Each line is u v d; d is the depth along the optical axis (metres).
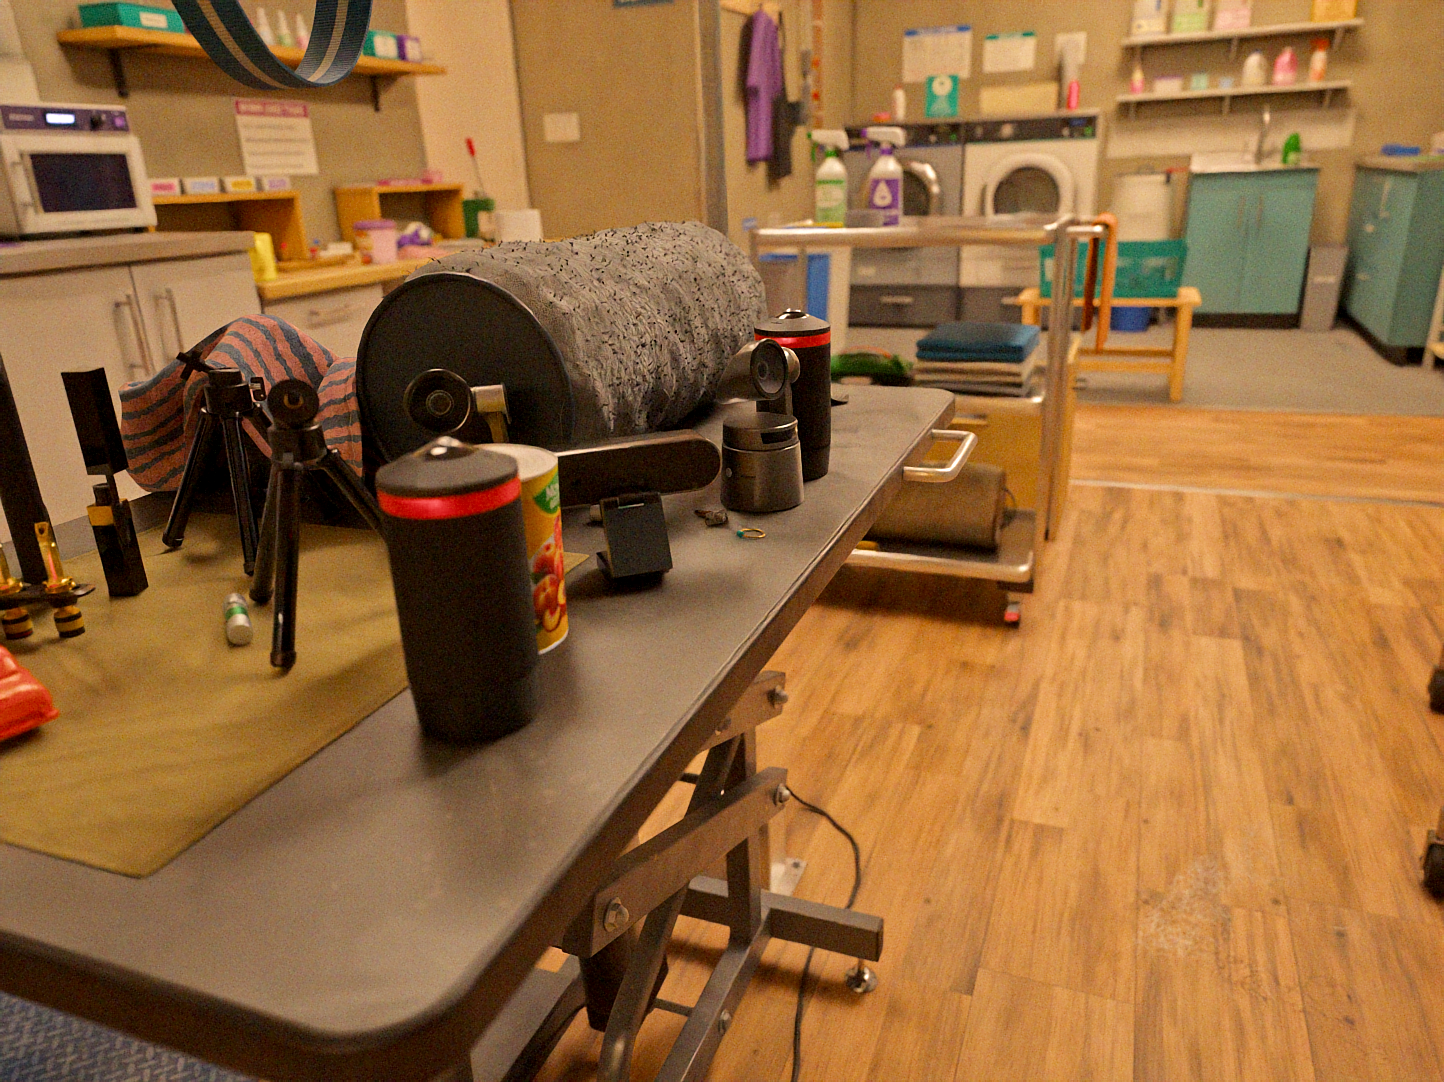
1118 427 4.011
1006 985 1.340
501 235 3.517
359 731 0.495
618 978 1.120
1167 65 6.178
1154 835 1.621
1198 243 5.910
